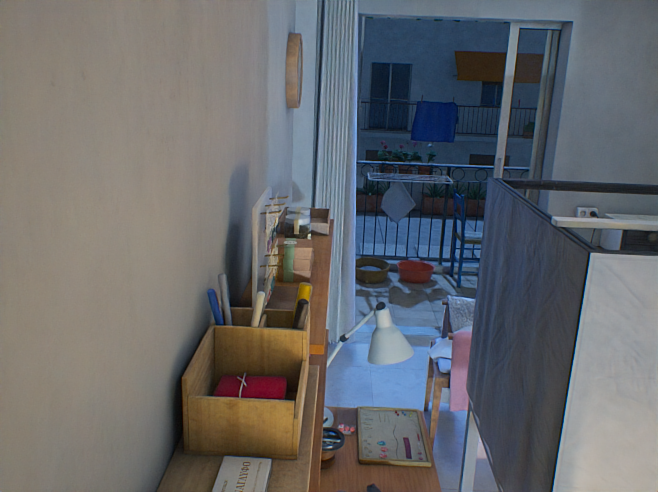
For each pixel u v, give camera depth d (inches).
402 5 146.21
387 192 216.55
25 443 14.72
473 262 231.19
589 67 148.83
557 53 157.08
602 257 46.06
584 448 50.39
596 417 49.57
